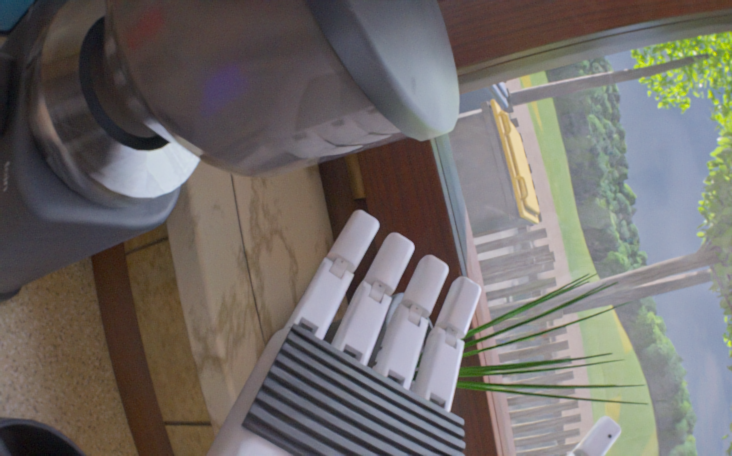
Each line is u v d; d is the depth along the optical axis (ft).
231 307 1.104
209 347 1.050
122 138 0.672
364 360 0.664
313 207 1.554
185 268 1.070
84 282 1.274
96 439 1.152
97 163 0.546
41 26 0.524
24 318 1.038
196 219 1.064
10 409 0.907
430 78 0.479
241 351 1.097
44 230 0.565
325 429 0.465
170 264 1.268
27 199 0.500
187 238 1.066
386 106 0.412
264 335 1.192
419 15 0.484
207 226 1.090
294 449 0.425
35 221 0.527
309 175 1.575
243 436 0.416
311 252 1.483
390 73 0.381
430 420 0.577
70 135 0.508
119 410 1.269
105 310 1.305
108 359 1.289
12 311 1.004
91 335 1.252
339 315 1.547
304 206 1.506
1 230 0.541
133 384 1.297
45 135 0.495
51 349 1.102
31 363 1.023
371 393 0.566
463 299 0.820
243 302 1.148
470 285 0.839
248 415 0.428
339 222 1.624
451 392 0.699
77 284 1.247
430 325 1.309
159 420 1.302
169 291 1.273
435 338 0.766
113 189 0.570
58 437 0.763
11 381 0.940
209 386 1.055
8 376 0.935
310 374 0.525
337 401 0.520
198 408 1.250
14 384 0.947
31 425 0.720
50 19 0.502
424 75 0.460
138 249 1.332
